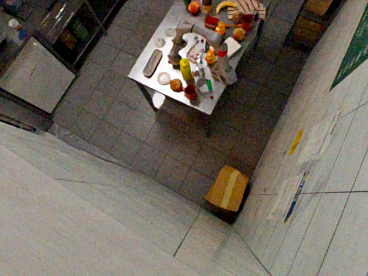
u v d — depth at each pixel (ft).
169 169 8.528
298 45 9.110
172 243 1.732
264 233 3.515
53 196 1.340
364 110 2.308
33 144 2.515
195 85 6.082
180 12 6.711
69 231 1.031
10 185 1.160
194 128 8.795
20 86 7.800
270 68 9.015
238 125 8.616
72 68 9.427
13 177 1.284
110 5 9.972
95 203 1.662
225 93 8.083
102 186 2.368
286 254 2.433
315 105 4.287
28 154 1.970
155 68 6.353
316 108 4.118
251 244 3.903
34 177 1.480
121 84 9.647
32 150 2.203
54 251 0.821
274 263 2.615
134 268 1.025
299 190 2.971
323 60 5.605
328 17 7.389
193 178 8.342
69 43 9.335
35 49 7.683
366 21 3.682
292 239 2.472
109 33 10.370
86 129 9.338
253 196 5.890
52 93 9.164
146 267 1.099
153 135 8.926
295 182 3.275
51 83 8.901
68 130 9.423
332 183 2.223
